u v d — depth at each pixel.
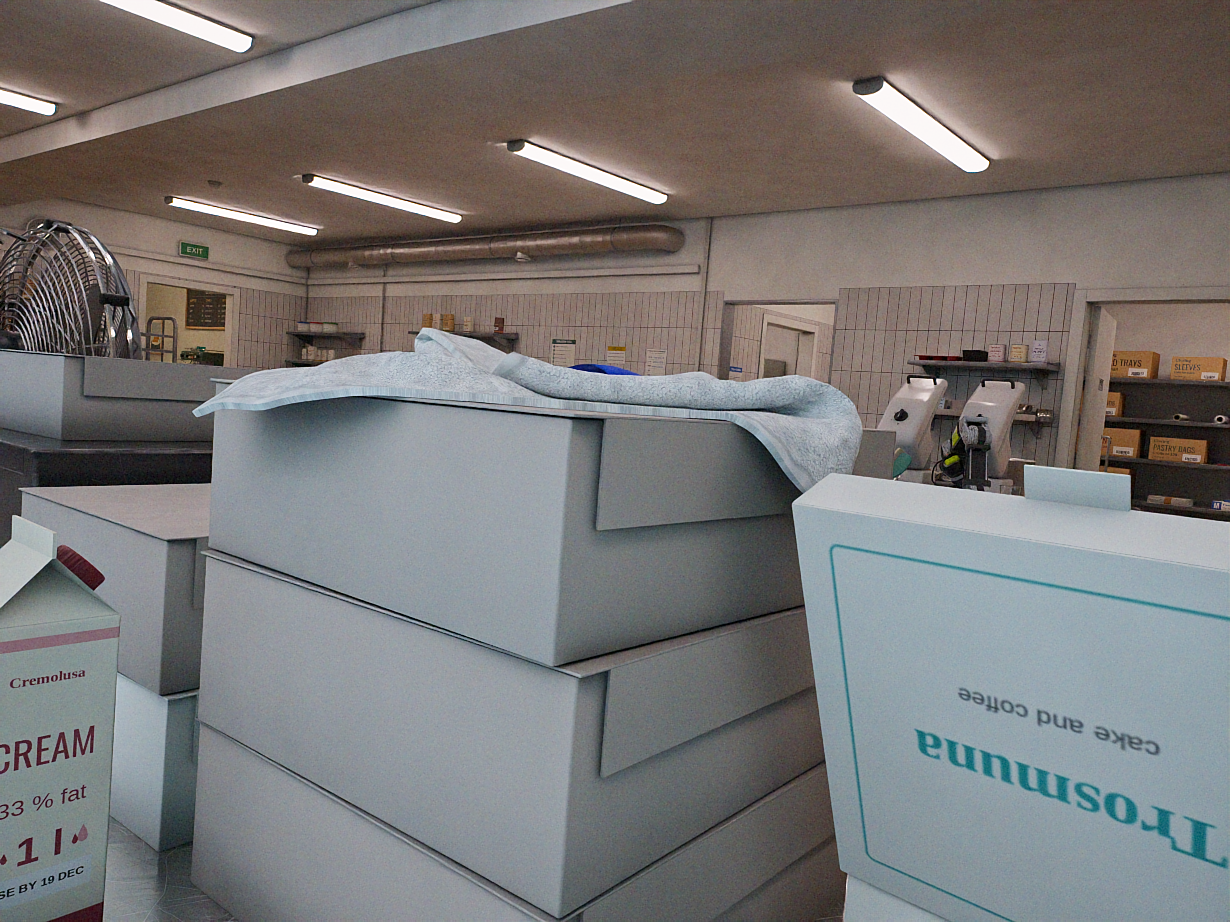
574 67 3.821
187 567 0.623
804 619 0.540
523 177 6.617
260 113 4.898
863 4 3.049
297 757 0.513
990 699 0.401
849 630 0.440
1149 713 0.356
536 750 0.399
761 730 0.519
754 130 5.083
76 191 7.721
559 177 6.529
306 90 4.434
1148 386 8.456
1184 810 0.362
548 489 0.385
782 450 0.473
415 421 0.444
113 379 0.965
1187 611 0.332
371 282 10.390
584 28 3.413
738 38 3.396
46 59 4.910
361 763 0.477
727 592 0.480
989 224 6.097
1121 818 0.382
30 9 4.223
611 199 7.114
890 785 0.461
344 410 0.484
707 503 0.451
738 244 7.330
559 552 0.380
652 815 0.440
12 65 5.069
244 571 0.547
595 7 3.244
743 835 0.510
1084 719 0.375
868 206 6.632
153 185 8.107
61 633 0.507
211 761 0.578
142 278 9.782
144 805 0.641
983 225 6.122
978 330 6.141
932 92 4.311
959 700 0.413
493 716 0.415
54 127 6.197
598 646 0.404
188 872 0.606
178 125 5.296
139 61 4.796
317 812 0.504
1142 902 0.391
